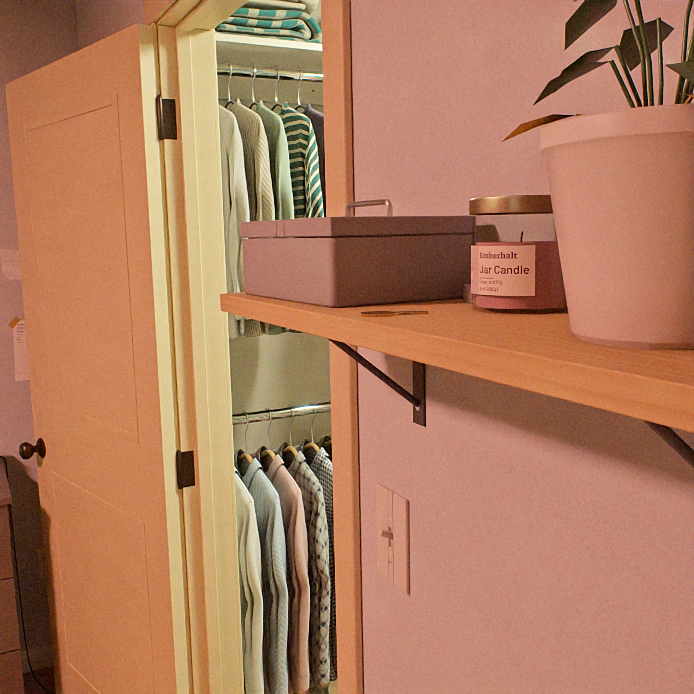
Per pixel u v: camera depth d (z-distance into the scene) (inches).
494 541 28.89
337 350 38.42
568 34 17.45
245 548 82.19
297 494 84.33
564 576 25.57
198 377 70.58
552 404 25.38
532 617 27.26
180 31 66.09
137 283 69.82
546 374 14.50
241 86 95.83
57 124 78.99
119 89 68.16
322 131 82.67
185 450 71.31
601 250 15.09
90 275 77.19
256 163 77.17
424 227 26.05
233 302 30.62
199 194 69.00
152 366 69.48
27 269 90.08
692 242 14.23
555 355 14.65
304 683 86.77
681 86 14.80
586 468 24.22
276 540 82.55
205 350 70.60
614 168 14.41
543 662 26.93
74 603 91.09
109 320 75.09
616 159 14.34
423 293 26.36
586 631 24.86
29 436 105.74
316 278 25.48
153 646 76.09
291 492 84.60
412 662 35.34
